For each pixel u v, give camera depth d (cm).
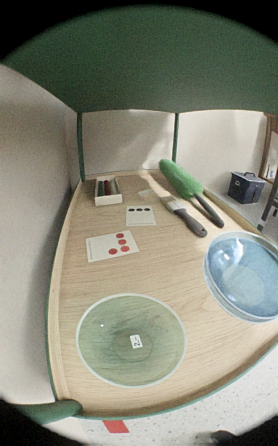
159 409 6.5
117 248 30.6
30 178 26.0
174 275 25.7
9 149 15.2
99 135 60.4
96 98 28.9
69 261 26.7
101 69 11.9
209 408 10.2
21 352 9.5
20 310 15.0
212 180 95.0
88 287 22.6
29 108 17.2
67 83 13.9
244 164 93.9
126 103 39.9
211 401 12.0
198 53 6.9
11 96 8.6
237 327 16.6
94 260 27.5
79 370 10.9
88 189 57.3
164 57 9.2
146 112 59.2
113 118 57.1
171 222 39.4
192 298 21.8
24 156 21.6
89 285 22.9
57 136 42.8
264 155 84.8
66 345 13.6
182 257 29.4
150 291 22.9
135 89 24.5
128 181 65.1
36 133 25.1
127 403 7.7
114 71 13.4
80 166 61.0
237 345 14.0
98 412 5.5
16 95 9.9
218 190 101.6
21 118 15.7
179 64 10.9
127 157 71.8
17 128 15.7
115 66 11.6
